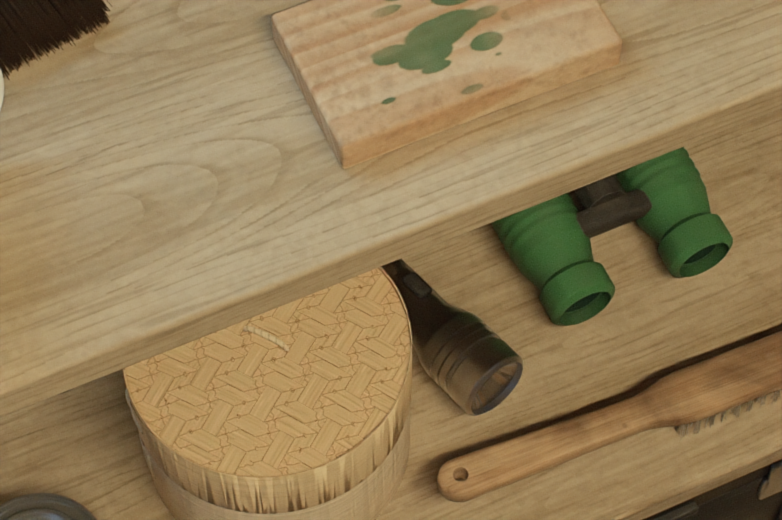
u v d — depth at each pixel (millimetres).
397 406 1065
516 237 1196
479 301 1217
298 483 1049
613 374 1190
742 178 1260
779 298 1215
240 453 1046
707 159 1267
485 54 793
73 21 807
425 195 778
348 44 796
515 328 1207
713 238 1189
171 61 813
